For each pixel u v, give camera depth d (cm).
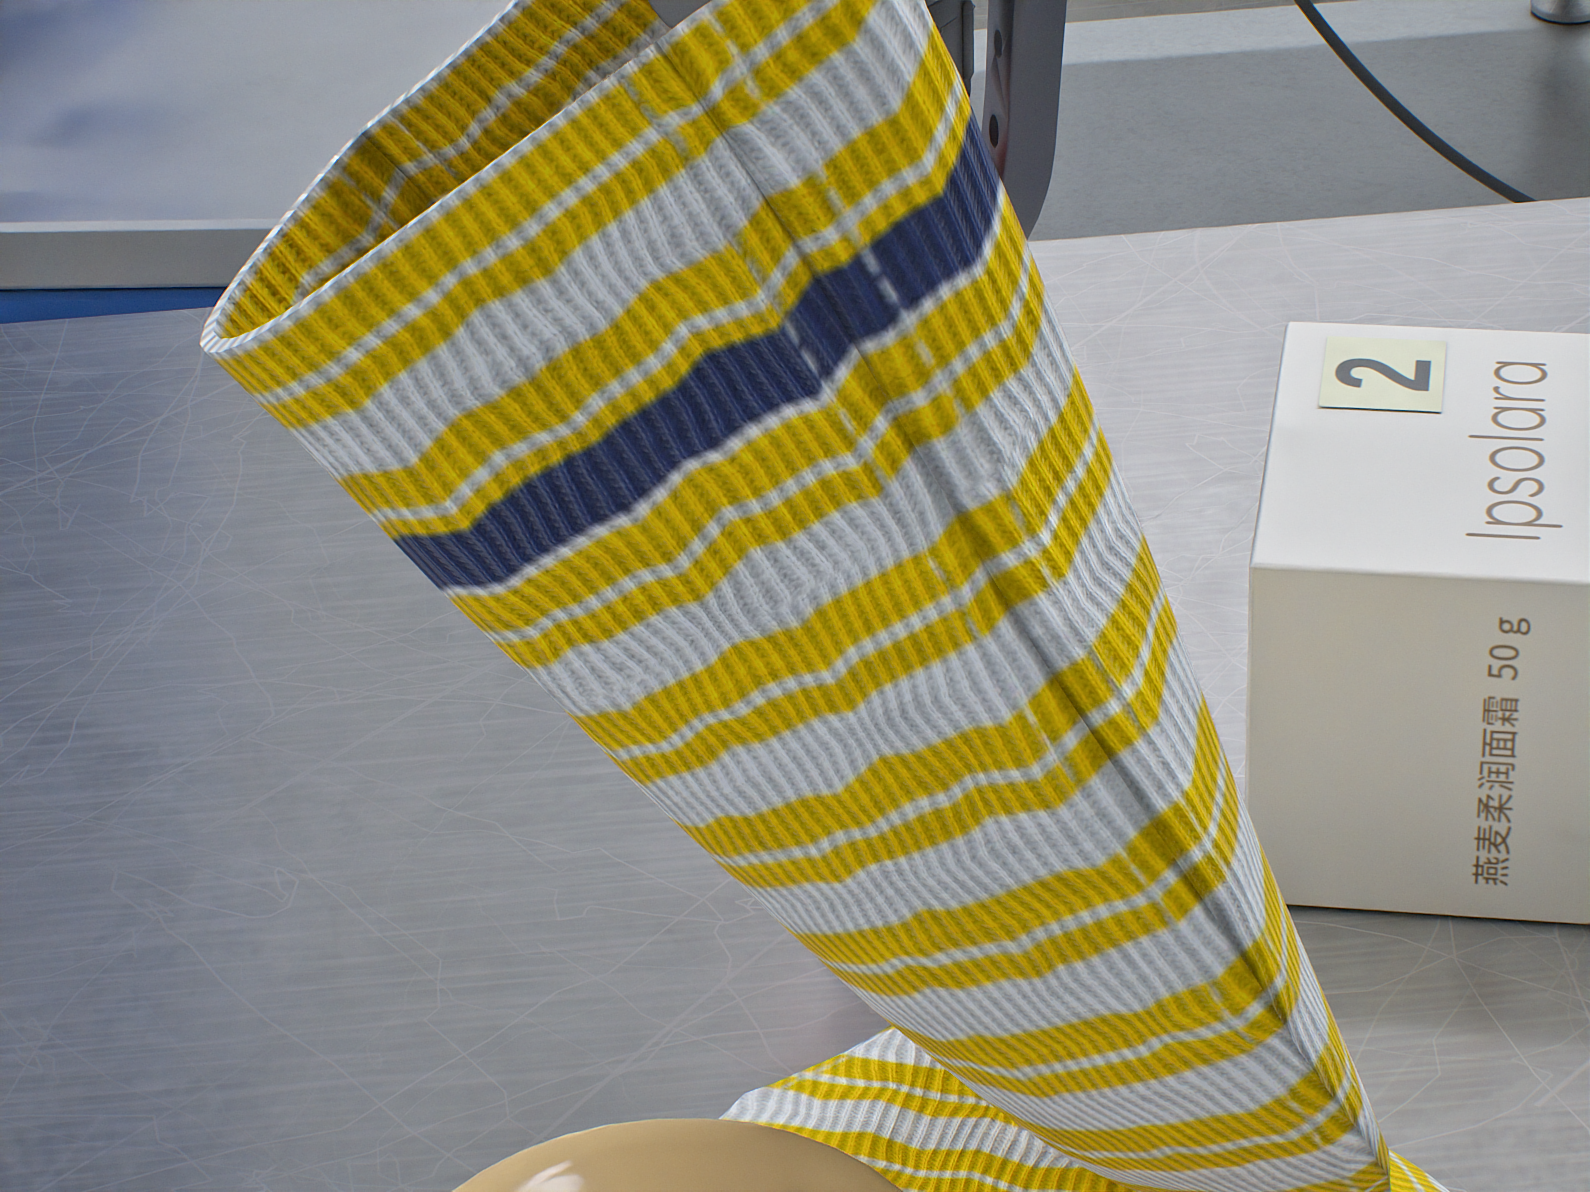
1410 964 50.7
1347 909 51.8
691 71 30.5
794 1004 50.5
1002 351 31.2
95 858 54.0
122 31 93.7
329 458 33.0
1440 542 49.5
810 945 35.5
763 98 30.4
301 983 51.3
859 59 30.4
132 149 88.0
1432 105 250.1
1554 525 49.7
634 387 31.8
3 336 67.3
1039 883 32.7
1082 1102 34.9
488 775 55.3
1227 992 32.5
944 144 30.8
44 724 56.9
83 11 94.9
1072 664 31.5
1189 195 240.5
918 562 31.5
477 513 32.8
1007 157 50.4
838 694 32.6
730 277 31.1
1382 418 52.2
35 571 60.6
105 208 85.5
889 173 30.6
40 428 64.5
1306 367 53.5
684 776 34.1
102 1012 51.0
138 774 55.7
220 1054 50.1
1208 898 32.1
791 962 51.3
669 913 52.3
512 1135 48.5
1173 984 32.7
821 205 30.7
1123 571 32.1
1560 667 49.2
